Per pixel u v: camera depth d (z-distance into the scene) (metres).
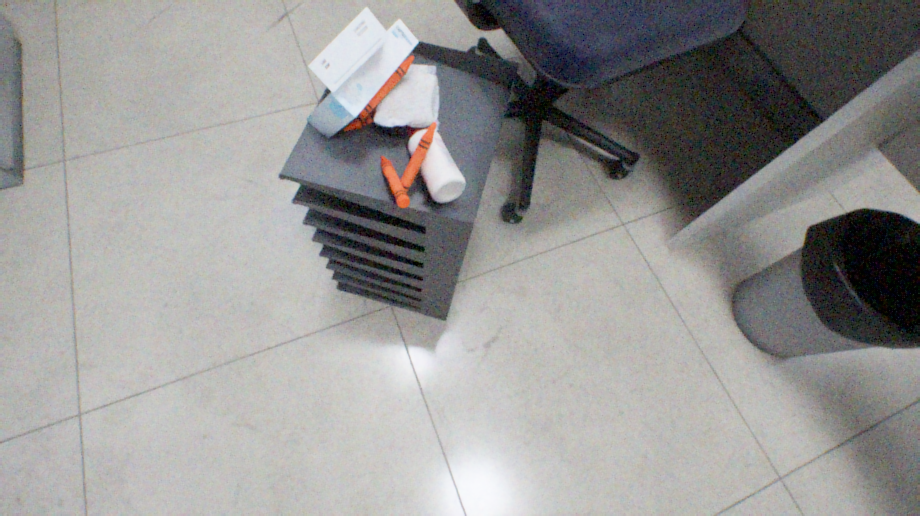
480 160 0.573
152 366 0.805
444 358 0.855
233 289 0.878
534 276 0.946
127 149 0.995
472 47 1.161
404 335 0.868
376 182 0.528
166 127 1.029
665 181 1.085
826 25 1.027
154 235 0.913
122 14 1.170
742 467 0.816
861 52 0.980
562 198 1.038
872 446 0.853
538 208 1.020
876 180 1.145
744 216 0.951
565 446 0.806
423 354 0.855
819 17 1.035
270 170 1.003
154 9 1.187
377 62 0.493
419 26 1.246
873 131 0.686
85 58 1.096
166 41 1.142
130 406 0.774
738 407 0.863
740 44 1.218
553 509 0.761
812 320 0.762
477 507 0.753
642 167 1.098
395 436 0.789
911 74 0.514
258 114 1.067
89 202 0.932
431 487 0.760
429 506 0.747
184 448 0.753
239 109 1.069
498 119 0.607
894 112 0.628
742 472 0.813
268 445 0.766
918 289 0.754
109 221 0.918
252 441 0.766
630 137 1.137
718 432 0.840
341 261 0.723
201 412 0.779
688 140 1.149
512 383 0.846
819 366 0.914
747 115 1.206
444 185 0.484
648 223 1.028
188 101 1.066
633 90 1.210
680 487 0.793
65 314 0.831
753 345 0.921
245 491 0.734
